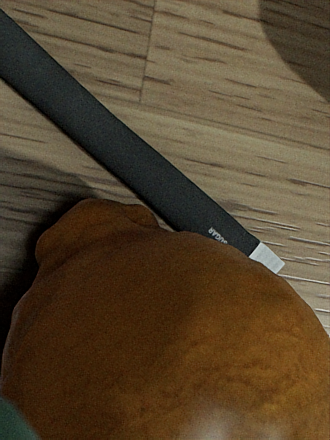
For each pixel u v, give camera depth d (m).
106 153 0.185
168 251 0.152
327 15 0.202
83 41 0.183
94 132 0.182
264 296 0.149
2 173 0.184
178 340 0.140
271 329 0.145
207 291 0.145
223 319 0.142
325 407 0.151
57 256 0.170
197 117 0.196
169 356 0.139
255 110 0.201
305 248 0.215
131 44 0.187
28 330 0.154
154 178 0.189
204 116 0.197
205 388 0.138
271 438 0.141
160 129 0.194
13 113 0.181
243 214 0.207
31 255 0.190
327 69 0.205
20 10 0.176
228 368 0.139
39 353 0.149
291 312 0.151
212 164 0.201
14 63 0.173
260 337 0.143
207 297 0.144
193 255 0.152
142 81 0.190
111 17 0.184
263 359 0.141
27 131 0.183
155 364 0.140
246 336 0.142
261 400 0.140
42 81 0.176
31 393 0.149
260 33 0.197
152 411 0.139
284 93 0.203
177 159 0.197
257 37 0.197
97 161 0.190
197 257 0.151
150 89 0.191
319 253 0.217
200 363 0.139
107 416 0.140
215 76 0.195
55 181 0.188
